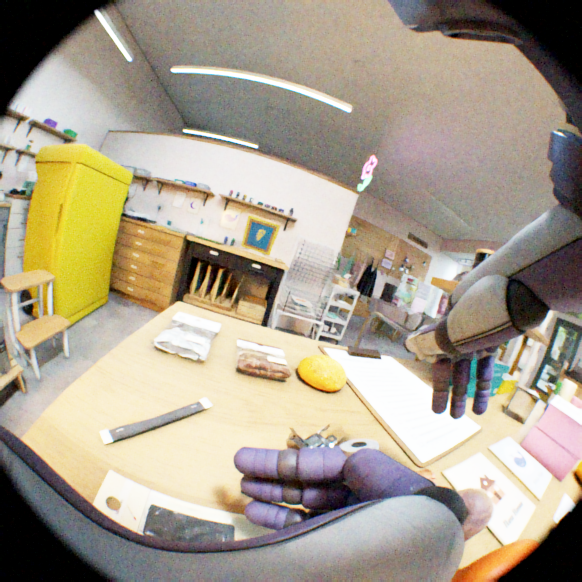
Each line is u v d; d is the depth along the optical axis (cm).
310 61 162.1
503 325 5.9
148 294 178.6
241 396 21.1
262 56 161.4
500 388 41.7
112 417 10.5
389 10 52.4
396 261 621.9
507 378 44.5
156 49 112.5
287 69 184.9
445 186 341.5
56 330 60.5
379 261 611.4
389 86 168.1
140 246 167.5
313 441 13.4
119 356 17.5
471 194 312.2
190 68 117.1
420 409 27.6
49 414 5.9
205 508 7.6
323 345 44.9
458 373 13.3
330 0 57.0
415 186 405.8
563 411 11.1
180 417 14.3
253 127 375.0
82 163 65.9
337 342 285.7
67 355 71.5
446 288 41.0
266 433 17.0
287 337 43.5
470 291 8.1
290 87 146.3
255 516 5.8
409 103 183.4
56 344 71.9
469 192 310.3
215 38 119.5
